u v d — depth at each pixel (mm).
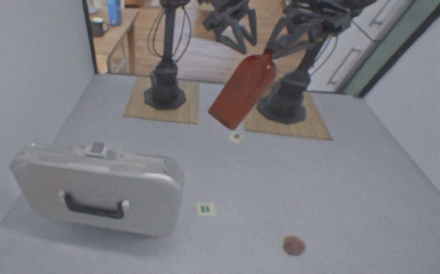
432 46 877
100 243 677
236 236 686
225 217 727
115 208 493
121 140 958
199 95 1149
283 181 815
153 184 420
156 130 996
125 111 1070
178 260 643
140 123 1027
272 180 818
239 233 692
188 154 903
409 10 1455
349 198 768
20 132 751
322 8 469
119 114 1071
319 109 1080
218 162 875
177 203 445
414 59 928
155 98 1098
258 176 830
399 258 648
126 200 467
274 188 796
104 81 1261
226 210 743
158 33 3448
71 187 471
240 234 690
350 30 1812
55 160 440
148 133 984
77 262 643
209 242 675
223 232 695
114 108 1101
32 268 634
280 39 536
